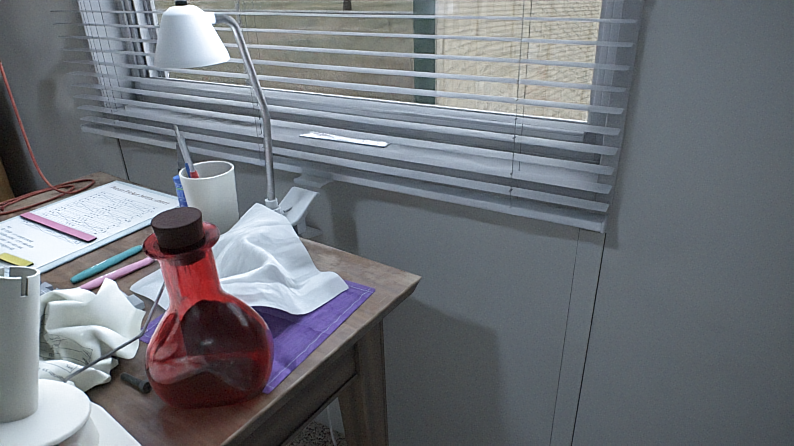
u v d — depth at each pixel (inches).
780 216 20.92
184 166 28.08
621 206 23.93
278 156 32.43
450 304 31.16
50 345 18.87
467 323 31.08
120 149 41.76
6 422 12.93
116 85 40.92
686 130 21.41
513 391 31.35
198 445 15.45
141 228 28.57
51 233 28.03
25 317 12.80
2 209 31.31
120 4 39.33
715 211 22.04
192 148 34.82
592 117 25.95
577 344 27.68
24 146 49.61
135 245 26.95
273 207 27.32
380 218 31.27
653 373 26.35
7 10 42.29
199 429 15.99
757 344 23.28
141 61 41.13
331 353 19.06
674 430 27.00
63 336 17.61
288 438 20.55
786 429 24.09
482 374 32.05
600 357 27.51
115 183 34.38
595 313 26.67
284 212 28.49
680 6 19.88
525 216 24.71
